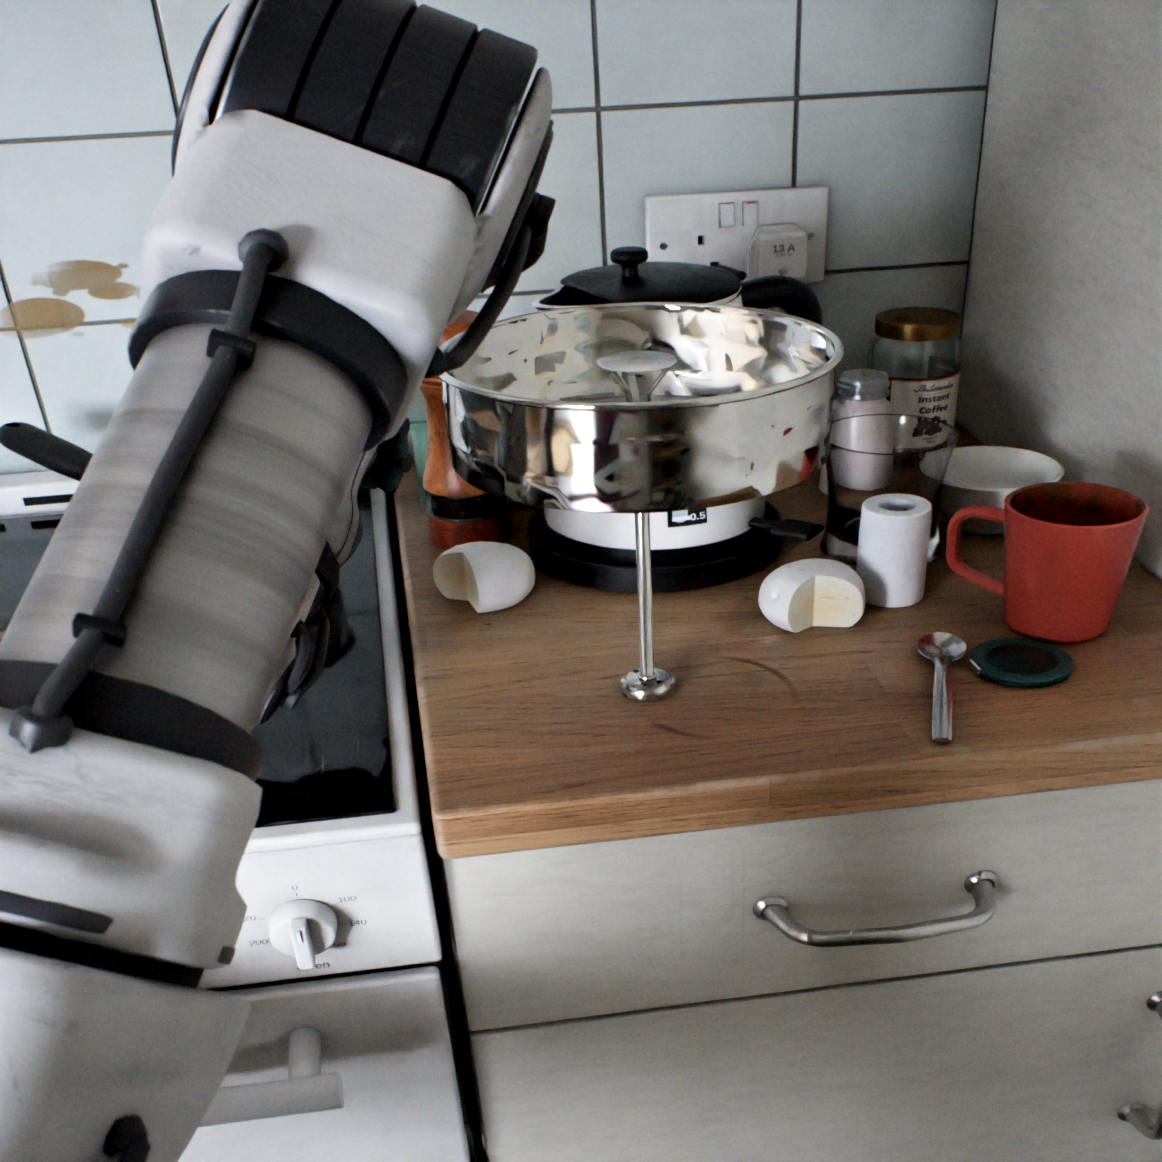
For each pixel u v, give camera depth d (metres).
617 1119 0.940
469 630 0.932
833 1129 0.982
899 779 0.774
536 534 1.025
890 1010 0.917
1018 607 0.884
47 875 0.303
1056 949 0.907
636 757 0.783
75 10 0.998
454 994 1.034
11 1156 0.285
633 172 1.121
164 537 0.356
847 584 0.897
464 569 0.958
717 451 0.664
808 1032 0.918
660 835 0.773
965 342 1.241
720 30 1.070
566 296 0.956
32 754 0.318
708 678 0.861
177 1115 0.336
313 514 0.386
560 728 0.814
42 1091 0.290
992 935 0.890
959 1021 0.934
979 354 1.215
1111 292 0.982
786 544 1.040
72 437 1.177
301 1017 0.811
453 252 0.406
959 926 0.820
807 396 0.682
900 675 0.856
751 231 1.154
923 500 0.921
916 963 0.895
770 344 0.790
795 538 0.963
